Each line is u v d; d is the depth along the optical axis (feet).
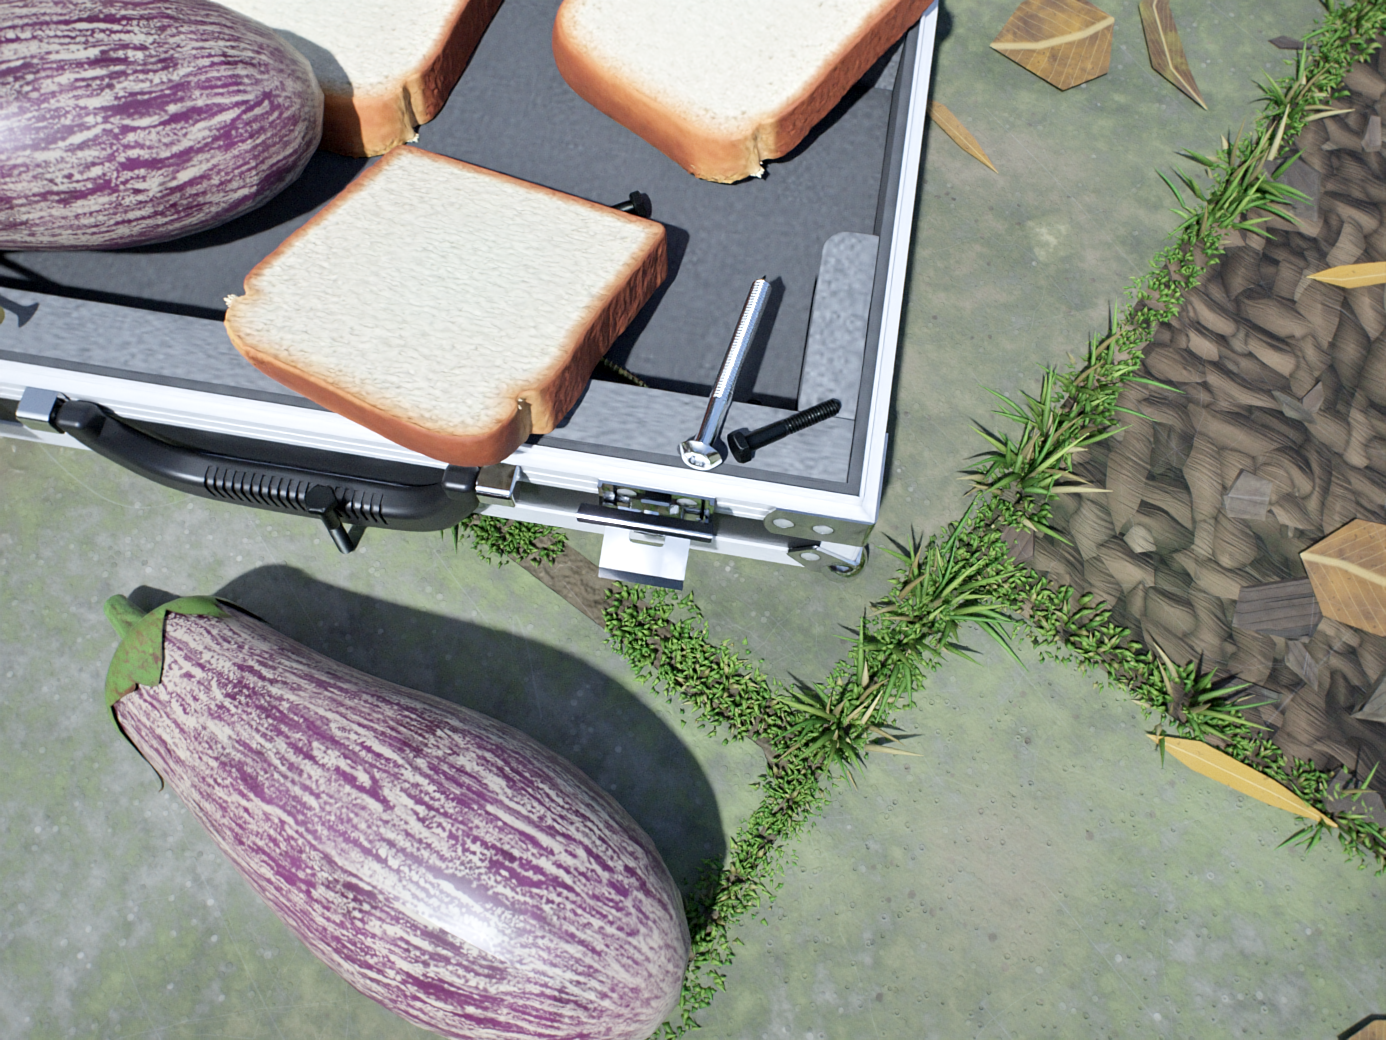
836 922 1.340
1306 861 1.367
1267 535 1.519
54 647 1.453
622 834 1.168
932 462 1.547
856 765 1.385
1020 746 1.413
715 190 1.563
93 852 1.365
